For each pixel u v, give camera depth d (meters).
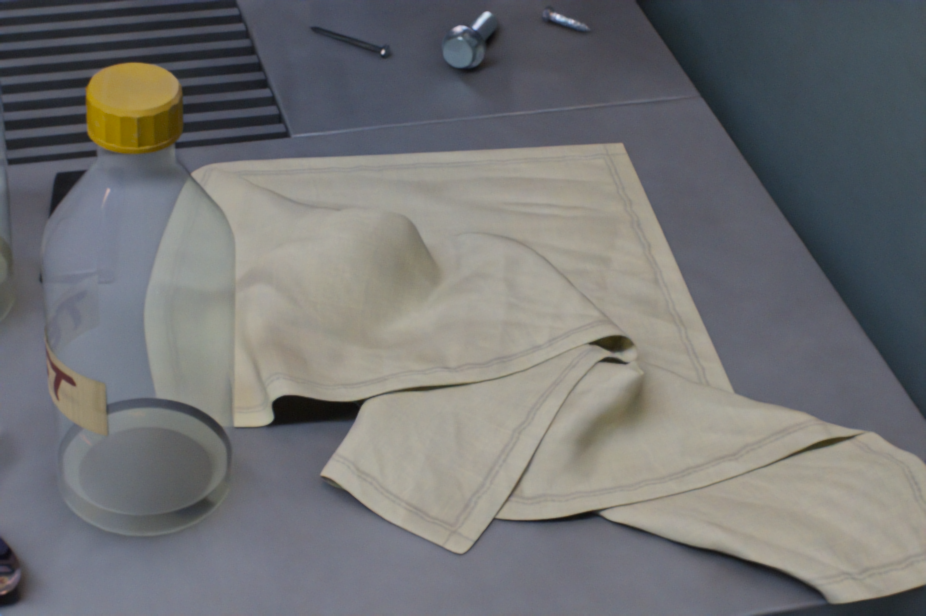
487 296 0.882
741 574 0.781
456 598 0.760
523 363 0.852
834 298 0.923
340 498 0.798
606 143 1.011
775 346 0.893
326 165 0.976
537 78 1.054
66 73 1.027
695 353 0.883
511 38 1.084
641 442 0.832
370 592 0.760
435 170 0.980
